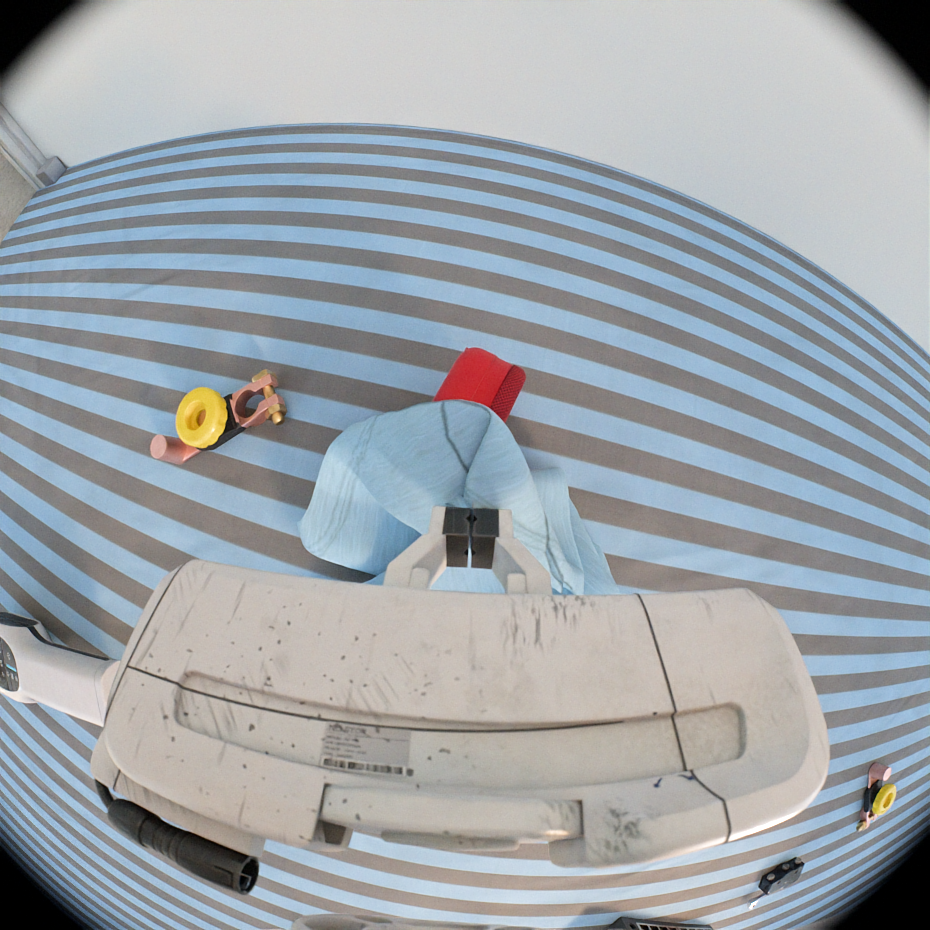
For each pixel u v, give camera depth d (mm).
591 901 177
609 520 242
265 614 96
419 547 131
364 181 297
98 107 239
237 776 59
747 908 158
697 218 305
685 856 185
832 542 243
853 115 134
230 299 269
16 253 292
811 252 297
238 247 280
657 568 237
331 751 70
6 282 281
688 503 246
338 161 304
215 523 234
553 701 79
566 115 271
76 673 153
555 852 69
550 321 270
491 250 282
